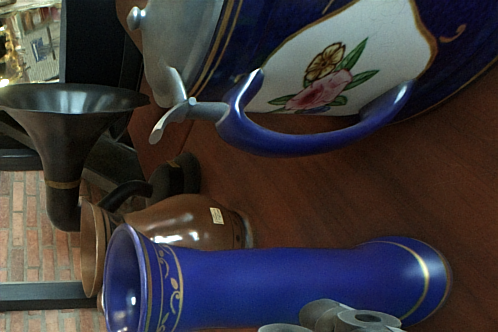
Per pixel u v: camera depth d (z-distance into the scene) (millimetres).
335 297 214
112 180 777
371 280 215
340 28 174
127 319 271
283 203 353
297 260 215
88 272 509
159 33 195
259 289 209
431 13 171
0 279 733
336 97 213
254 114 394
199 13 173
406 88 201
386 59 188
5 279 734
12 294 644
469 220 201
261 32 173
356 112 233
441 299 212
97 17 507
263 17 169
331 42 179
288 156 213
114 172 810
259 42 177
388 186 247
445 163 212
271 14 167
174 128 620
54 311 691
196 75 197
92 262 510
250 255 219
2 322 669
